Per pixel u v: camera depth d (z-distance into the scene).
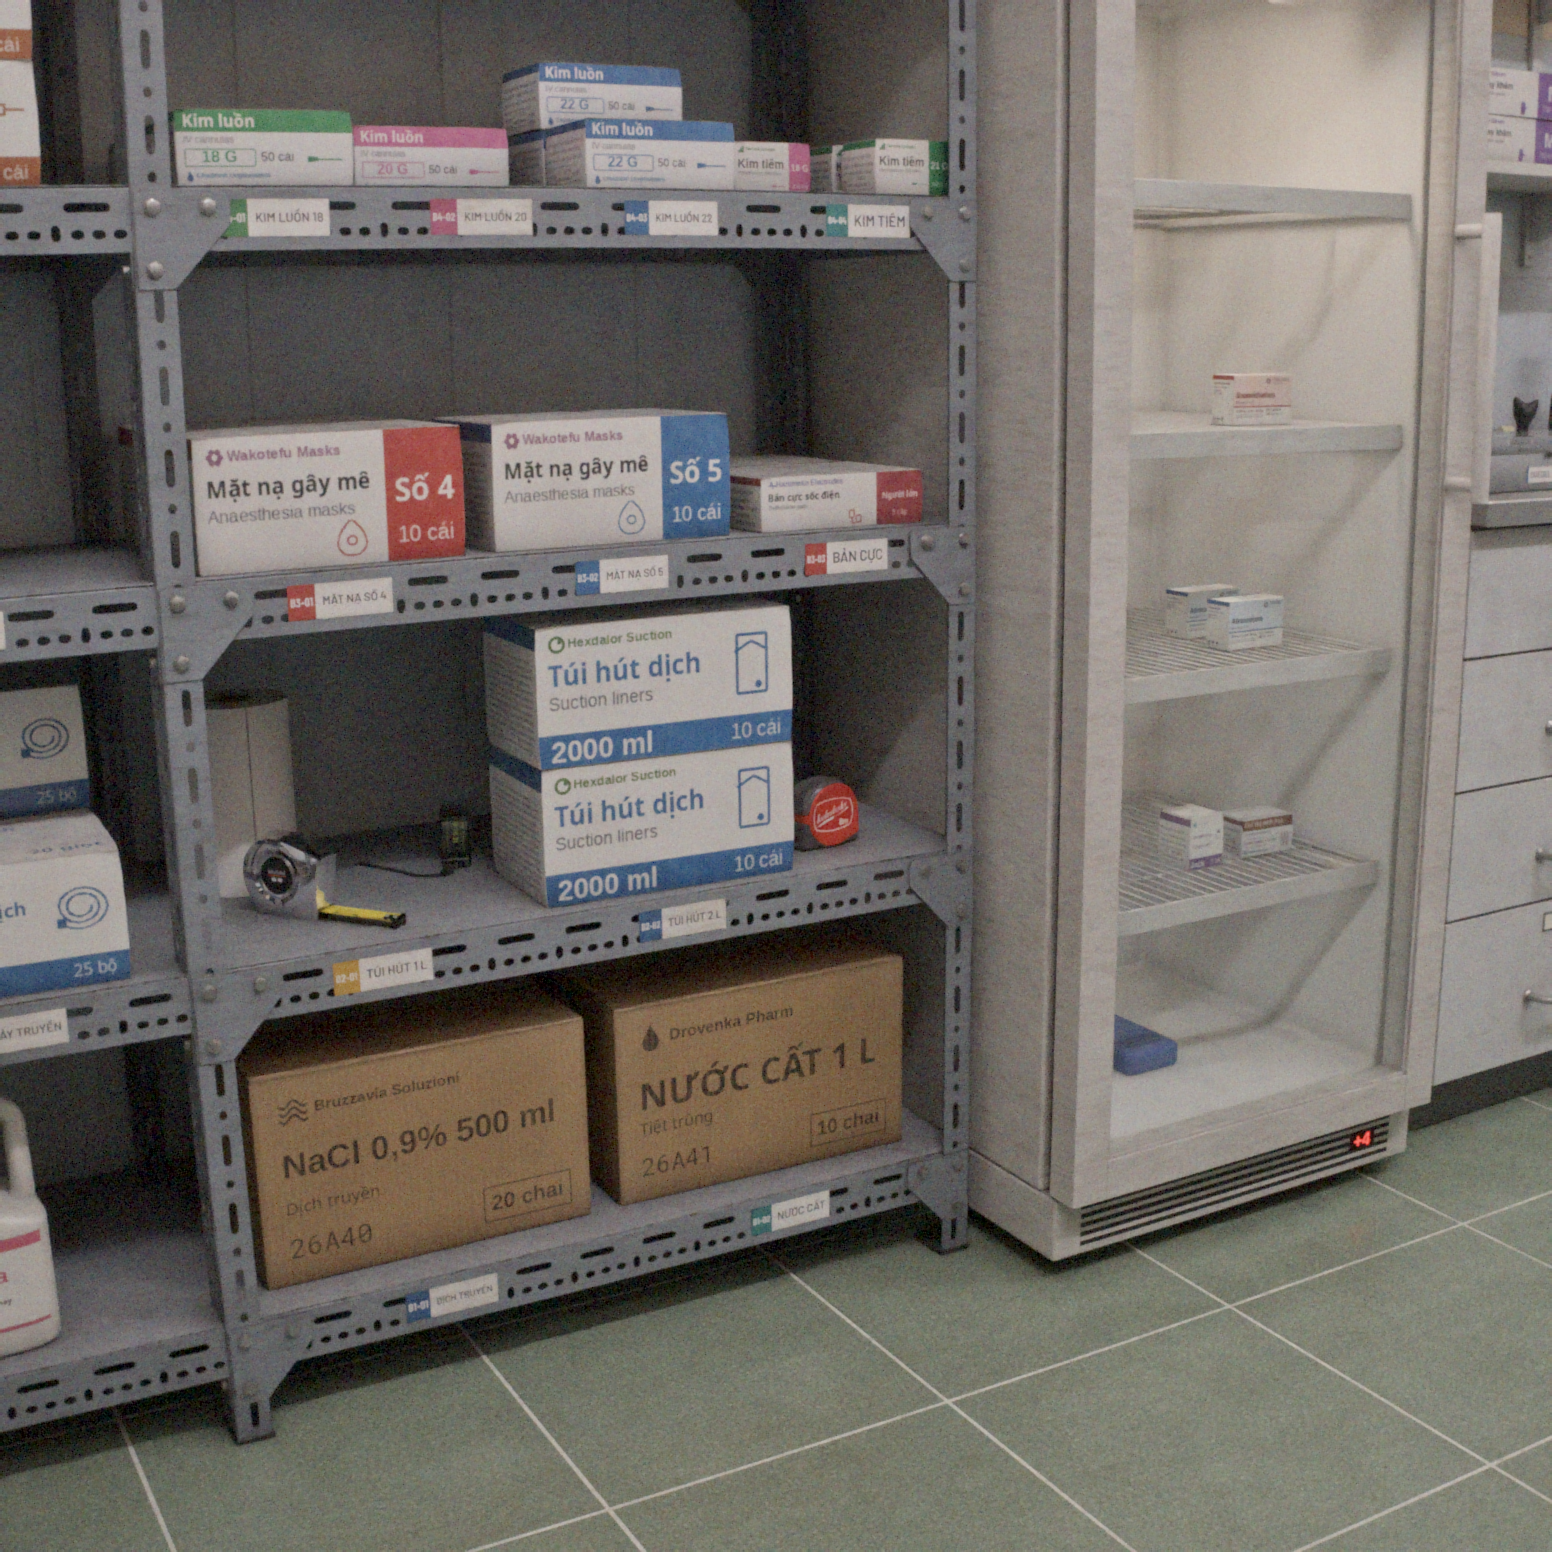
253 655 2.301
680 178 1.962
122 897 1.828
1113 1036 2.234
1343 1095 2.444
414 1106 2.062
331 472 1.849
